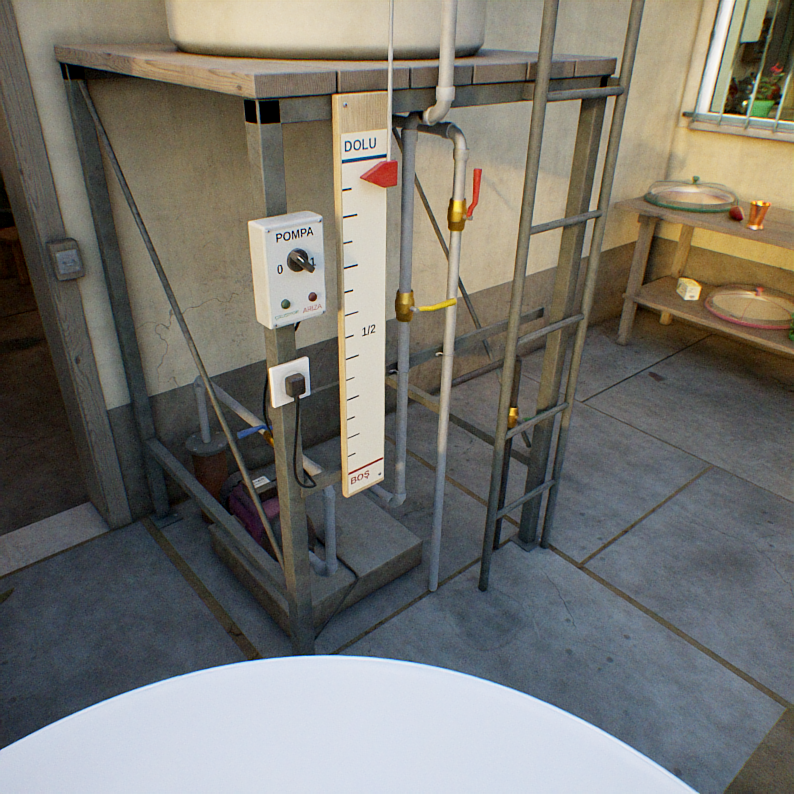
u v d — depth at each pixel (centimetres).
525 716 86.3
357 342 133.6
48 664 181.9
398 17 126.1
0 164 182.3
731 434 288.2
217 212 208.7
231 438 161.7
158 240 200.1
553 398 197.8
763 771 159.3
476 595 205.9
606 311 390.0
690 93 348.3
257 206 112.8
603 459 270.1
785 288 343.7
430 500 245.6
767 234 290.5
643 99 330.9
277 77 102.6
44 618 195.6
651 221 329.7
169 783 78.1
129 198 162.4
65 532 227.8
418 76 119.5
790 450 278.2
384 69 114.4
